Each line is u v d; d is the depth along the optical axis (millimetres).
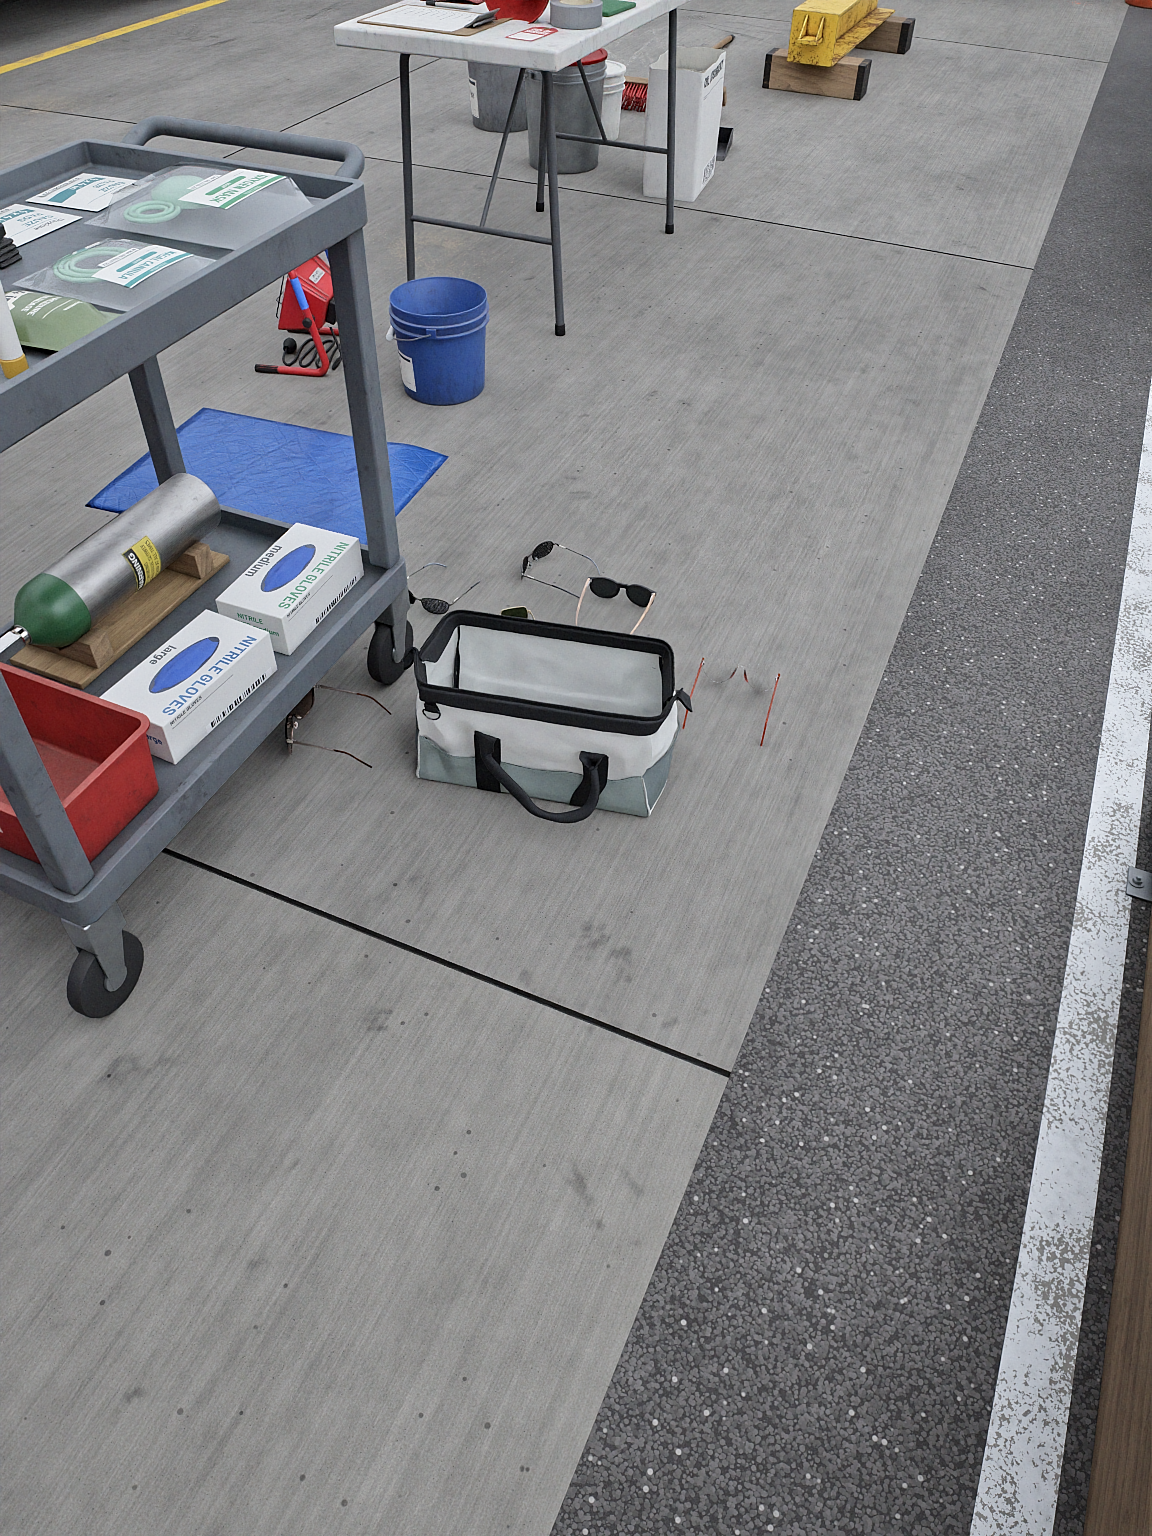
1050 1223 1344
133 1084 1461
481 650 1892
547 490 2509
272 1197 1357
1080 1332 1254
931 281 3404
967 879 1727
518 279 3361
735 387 2877
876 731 1962
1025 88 5089
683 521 2427
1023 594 2257
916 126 4594
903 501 2499
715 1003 1563
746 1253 1317
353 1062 1490
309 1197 1358
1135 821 1817
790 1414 1193
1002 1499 1135
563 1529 1115
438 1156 1399
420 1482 1143
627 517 2435
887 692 2036
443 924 1654
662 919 1666
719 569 2302
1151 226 3807
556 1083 1473
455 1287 1285
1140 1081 1452
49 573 1671
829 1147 1413
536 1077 1479
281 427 2697
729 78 5087
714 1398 1204
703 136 3767
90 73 5084
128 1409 1186
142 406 1857
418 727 1799
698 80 3598
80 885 1377
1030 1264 1308
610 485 2528
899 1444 1172
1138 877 1709
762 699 2018
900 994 1577
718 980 1591
